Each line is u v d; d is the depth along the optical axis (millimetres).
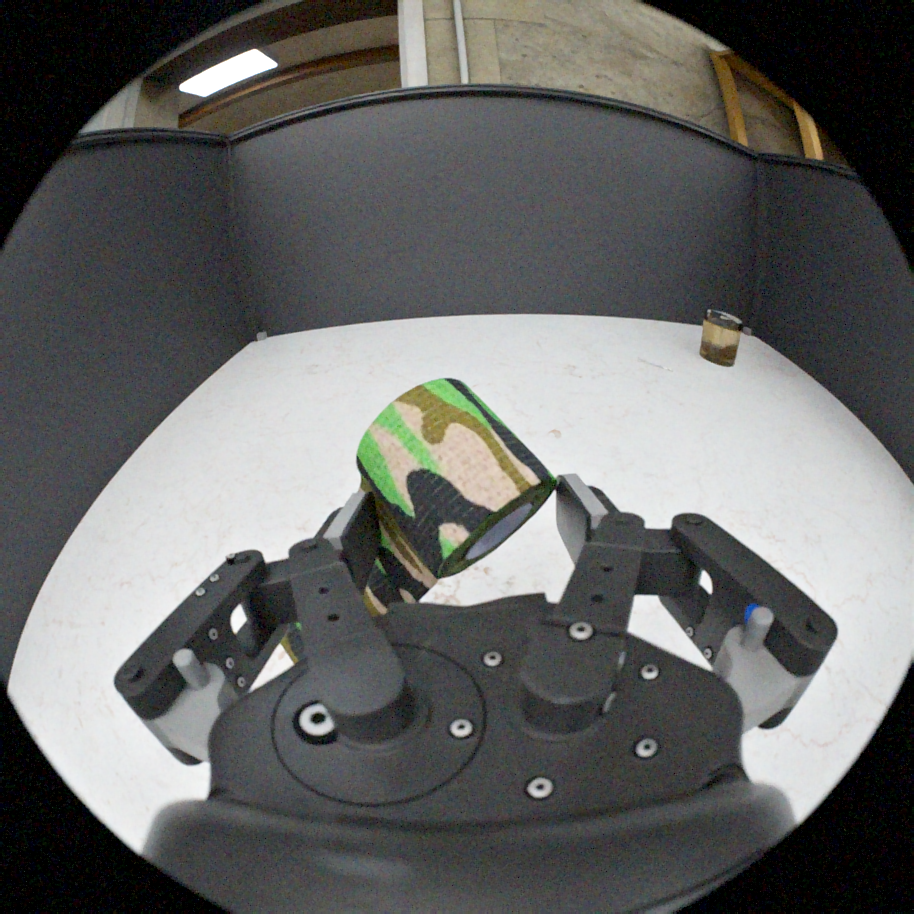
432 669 55
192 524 324
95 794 76
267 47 911
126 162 266
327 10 469
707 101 525
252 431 464
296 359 673
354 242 715
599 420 434
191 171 450
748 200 562
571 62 537
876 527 228
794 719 128
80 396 326
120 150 235
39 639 172
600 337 680
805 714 126
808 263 477
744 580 58
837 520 256
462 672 54
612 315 803
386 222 691
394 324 797
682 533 81
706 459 362
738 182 539
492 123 551
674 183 587
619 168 589
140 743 139
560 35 467
